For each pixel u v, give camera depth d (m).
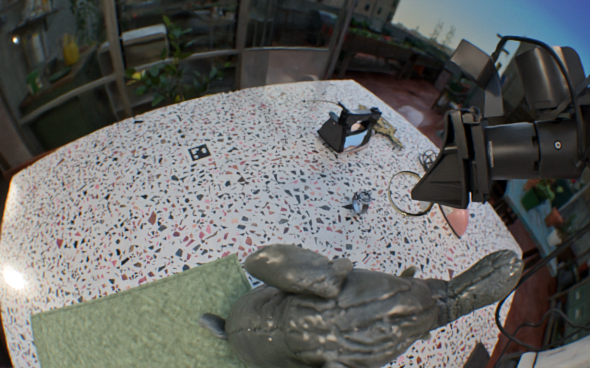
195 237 0.327
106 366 0.148
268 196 0.408
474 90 1.965
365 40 2.516
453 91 2.855
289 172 0.457
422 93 3.841
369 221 0.422
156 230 0.314
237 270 0.307
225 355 0.224
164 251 0.297
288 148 0.503
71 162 0.335
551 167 0.092
